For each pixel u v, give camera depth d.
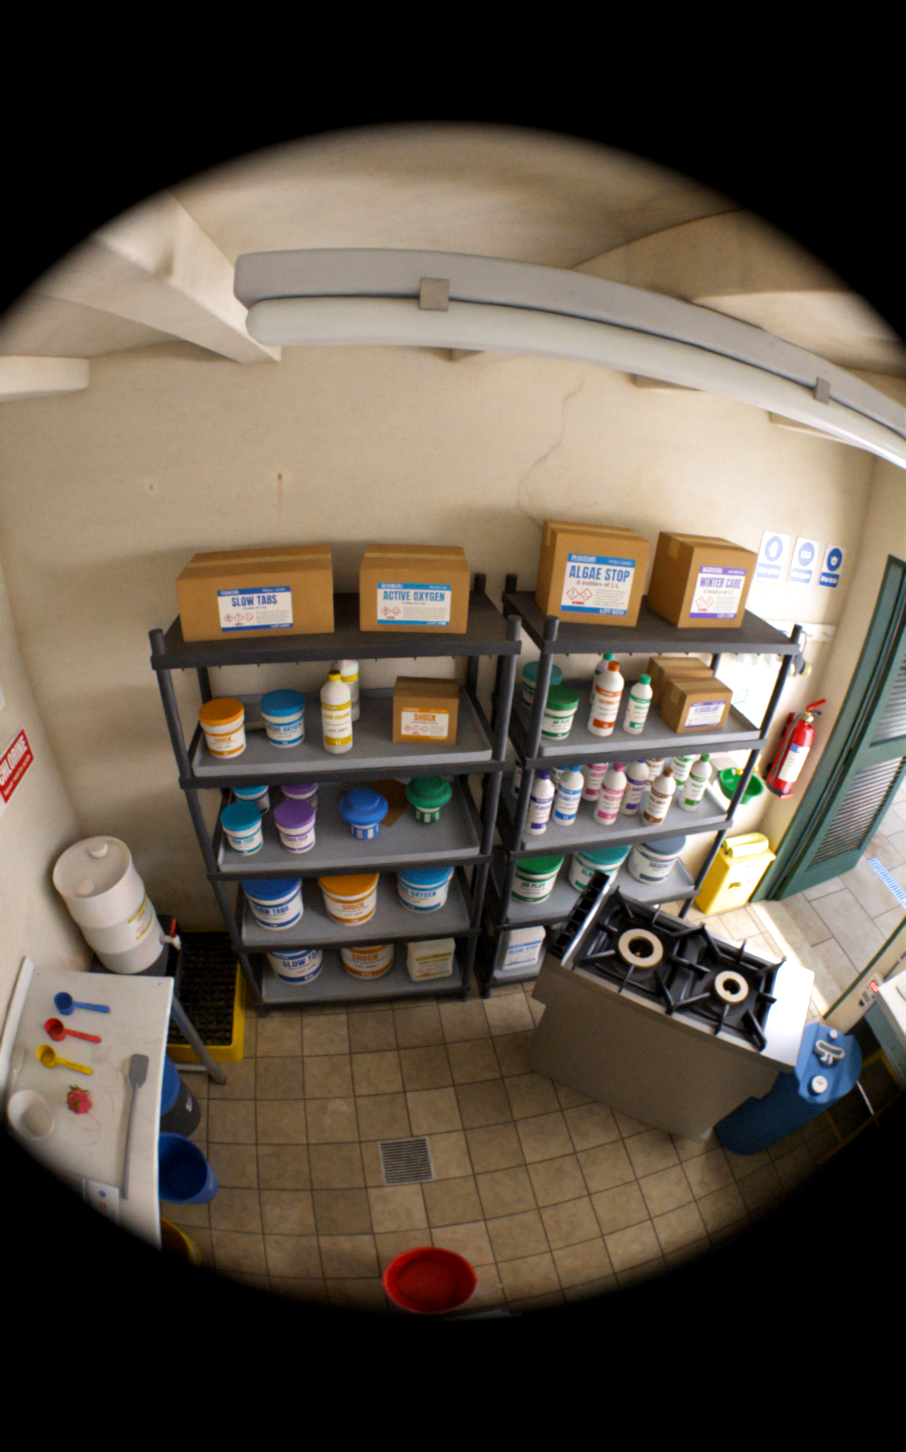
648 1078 1.566
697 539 1.583
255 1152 1.618
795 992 1.415
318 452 1.466
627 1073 1.616
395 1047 2.107
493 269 0.364
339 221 0.455
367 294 0.372
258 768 1.491
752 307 0.348
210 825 2.094
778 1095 1.373
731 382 0.444
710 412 1.557
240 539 1.557
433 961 2.203
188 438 1.365
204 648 1.309
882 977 1.742
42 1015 1.249
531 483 1.620
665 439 1.595
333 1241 1.327
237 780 1.492
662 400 1.522
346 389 1.383
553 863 2.053
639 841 1.933
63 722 1.740
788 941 2.552
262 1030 2.114
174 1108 1.494
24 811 1.543
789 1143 1.541
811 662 2.211
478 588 1.726
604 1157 1.659
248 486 1.478
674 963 1.555
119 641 1.638
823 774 2.332
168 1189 1.358
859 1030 1.558
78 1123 0.984
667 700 1.823
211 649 1.305
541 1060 1.870
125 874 1.674
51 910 1.631
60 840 1.790
